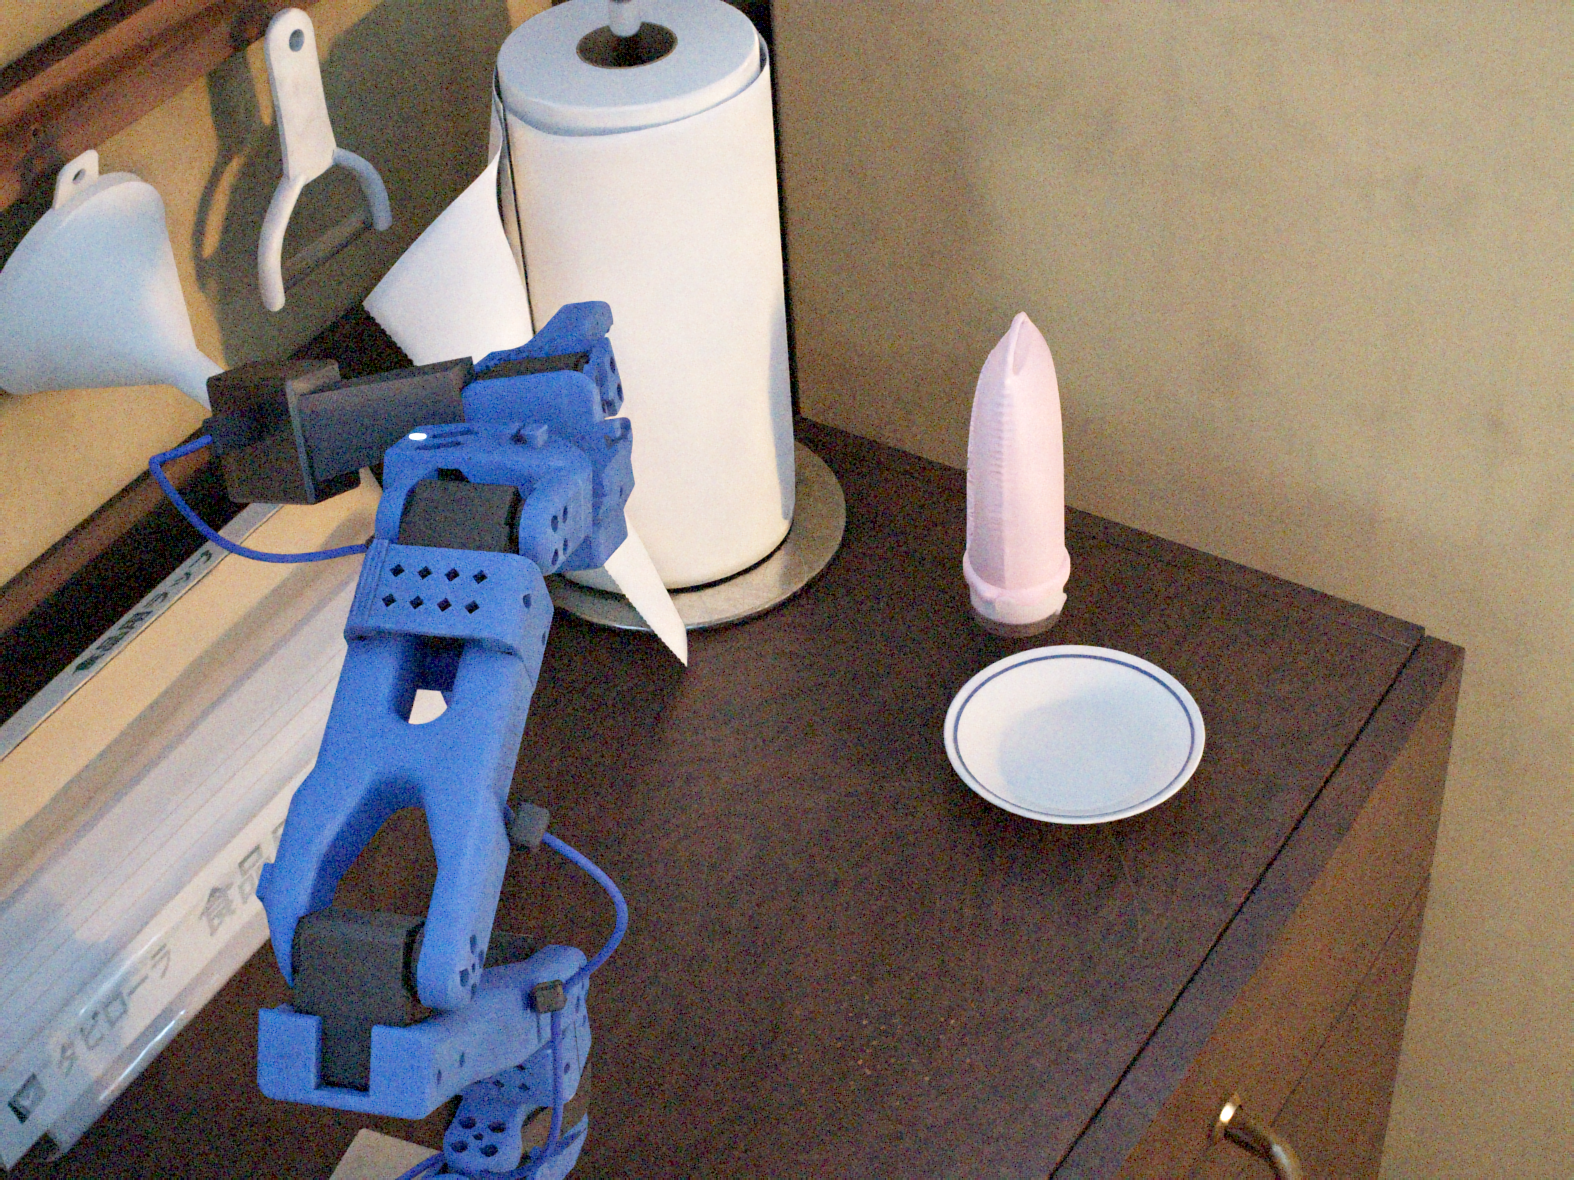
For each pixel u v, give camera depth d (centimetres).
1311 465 123.1
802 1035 96.5
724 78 101.6
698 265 105.1
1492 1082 140.9
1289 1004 104.6
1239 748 107.0
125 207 93.5
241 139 104.2
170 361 93.8
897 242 129.4
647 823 105.5
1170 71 114.4
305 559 81.1
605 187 101.7
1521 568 119.6
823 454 123.8
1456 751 128.4
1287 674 110.3
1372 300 115.6
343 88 108.6
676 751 108.7
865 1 121.5
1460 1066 141.6
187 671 103.8
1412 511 121.3
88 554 103.3
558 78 102.3
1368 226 113.4
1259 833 103.2
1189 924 99.7
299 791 71.7
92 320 92.5
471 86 116.2
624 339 106.5
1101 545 117.6
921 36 121.0
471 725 72.2
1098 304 124.7
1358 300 116.0
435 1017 70.1
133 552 105.6
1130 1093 93.8
